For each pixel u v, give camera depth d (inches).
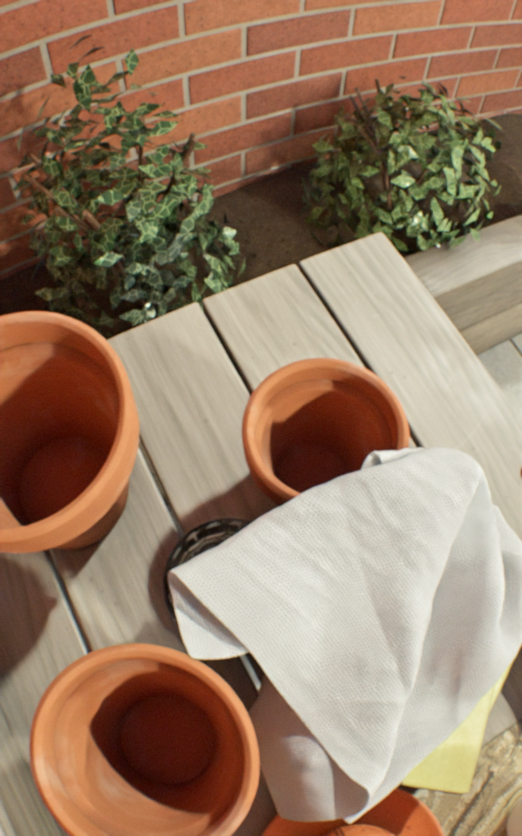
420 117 36.42
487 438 19.60
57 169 27.03
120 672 12.70
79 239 29.03
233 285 41.31
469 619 13.39
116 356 14.05
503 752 15.15
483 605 13.39
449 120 39.74
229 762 12.44
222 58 35.49
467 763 12.79
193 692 13.71
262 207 46.56
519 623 14.05
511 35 44.08
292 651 13.03
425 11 38.35
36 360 15.60
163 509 18.17
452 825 14.18
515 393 56.49
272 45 36.22
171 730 15.09
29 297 42.50
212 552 13.13
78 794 11.34
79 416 17.61
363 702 12.96
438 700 13.39
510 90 51.60
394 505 13.70
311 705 13.13
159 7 29.94
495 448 19.46
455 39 42.32
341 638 13.53
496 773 14.86
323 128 46.28
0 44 26.75
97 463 18.37
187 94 37.14
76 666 11.65
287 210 46.17
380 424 16.24
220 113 39.86
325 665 13.36
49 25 27.34
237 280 43.17
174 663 11.90
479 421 19.86
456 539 14.76
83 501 12.45
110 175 27.47
